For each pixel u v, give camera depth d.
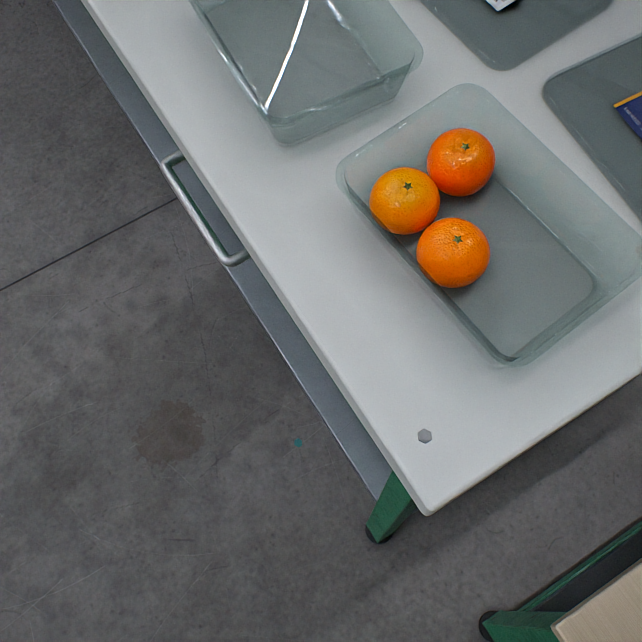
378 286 0.596
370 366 0.570
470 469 0.539
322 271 0.601
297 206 0.625
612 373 0.566
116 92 1.418
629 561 1.160
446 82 0.674
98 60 1.448
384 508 1.008
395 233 0.593
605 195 0.627
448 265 0.553
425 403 0.558
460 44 0.691
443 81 0.674
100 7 0.711
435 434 0.549
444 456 0.543
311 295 0.593
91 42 1.466
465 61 0.683
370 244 0.611
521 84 0.672
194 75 0.679
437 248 0.555
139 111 1.401
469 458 0.542
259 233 0.615
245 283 1.261
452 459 0.542
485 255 0.559
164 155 1.362
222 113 0.662
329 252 0.608
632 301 0.589
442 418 0.554
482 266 0.560
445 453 0.544
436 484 0.535
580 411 0.557
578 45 0.689
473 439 0.548
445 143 0.591
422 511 0.550
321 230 0.616
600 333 0.579
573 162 0.640
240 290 1.258
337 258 0.606
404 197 0.569
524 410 0.556
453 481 0.536
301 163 0.642
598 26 0.697
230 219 0.636
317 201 0.627
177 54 0.689
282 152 0.646
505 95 0.668
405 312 0.587
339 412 1.173
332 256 0.607
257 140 0.651
